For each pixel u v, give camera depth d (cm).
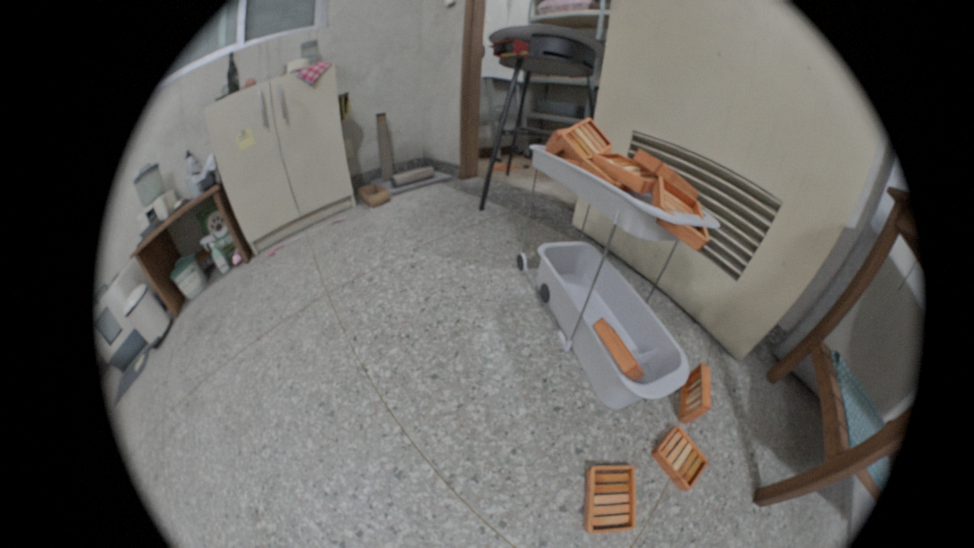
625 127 56.4
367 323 53.6
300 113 54.7
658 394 33.7
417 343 51.2
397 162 141.6
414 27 76.5
